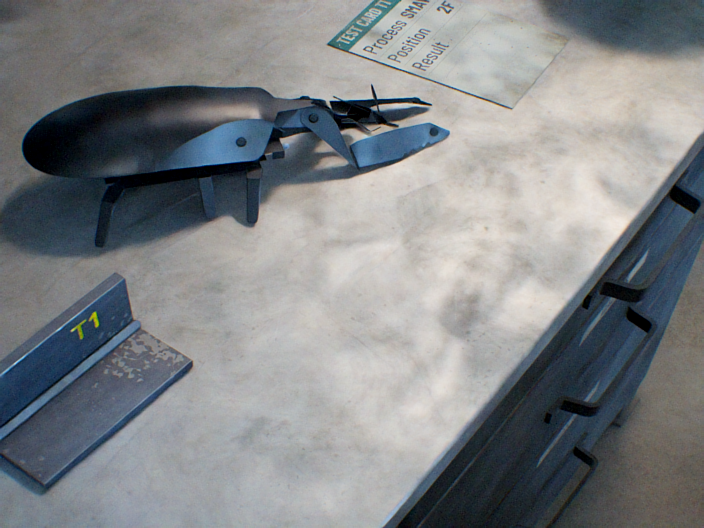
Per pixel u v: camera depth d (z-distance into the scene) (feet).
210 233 2.665
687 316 6.226
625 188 2.791
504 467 3.392
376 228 2.687
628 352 4.376
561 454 4.310
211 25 3.138
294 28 3.136
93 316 2.321
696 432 5.757
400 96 2.973
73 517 2.198
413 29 3.141
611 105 2.978
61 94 2.951
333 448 2.318
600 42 3.140
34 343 2.228
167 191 2.744
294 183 2.770
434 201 2.745
